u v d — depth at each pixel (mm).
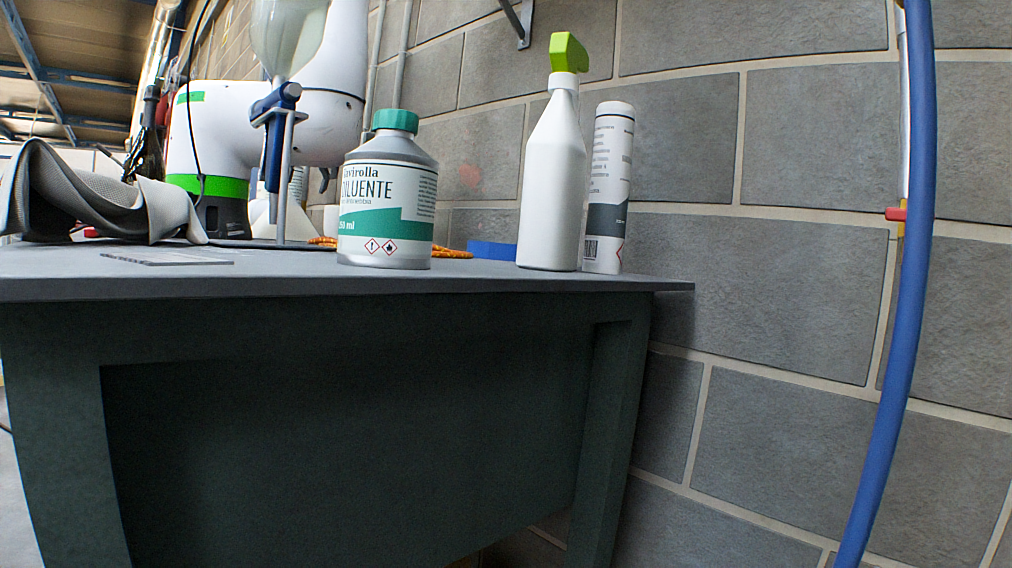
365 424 384
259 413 316
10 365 163
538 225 482
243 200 667
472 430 476
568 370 580
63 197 302
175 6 4866
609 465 593
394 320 328
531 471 559
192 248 387
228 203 635
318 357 345
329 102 632
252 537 319
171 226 370
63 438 184
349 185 324
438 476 452
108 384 238
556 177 474
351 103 656
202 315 234
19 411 167
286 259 337
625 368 575
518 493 548
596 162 552
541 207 480
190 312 229
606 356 595
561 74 488
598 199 552
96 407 196
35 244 301
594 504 610
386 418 398
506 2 770
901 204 350
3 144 4969
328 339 294
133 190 384
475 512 498
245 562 316
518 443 532
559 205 479
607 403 595
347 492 378
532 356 525
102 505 200
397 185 320
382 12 1165
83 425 192
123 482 247
